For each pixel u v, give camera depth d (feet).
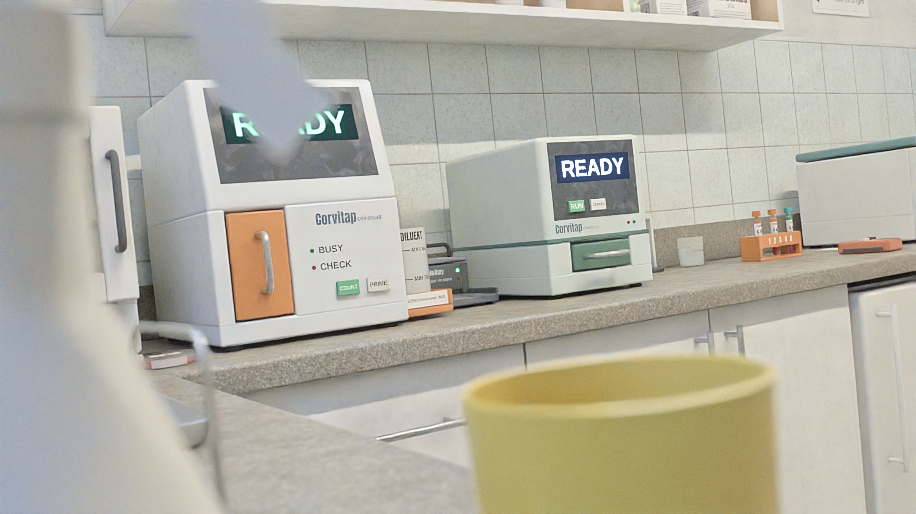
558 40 6.885
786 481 5.523
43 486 0.442
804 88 8.685
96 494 0.455
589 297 5.220
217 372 3.665
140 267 5.439
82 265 0.506
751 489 0.670
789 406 5.561
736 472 0.659
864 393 5.964
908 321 6.176
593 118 7.302
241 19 0.533
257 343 4.480
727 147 8.096
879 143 7.377
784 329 5.562
